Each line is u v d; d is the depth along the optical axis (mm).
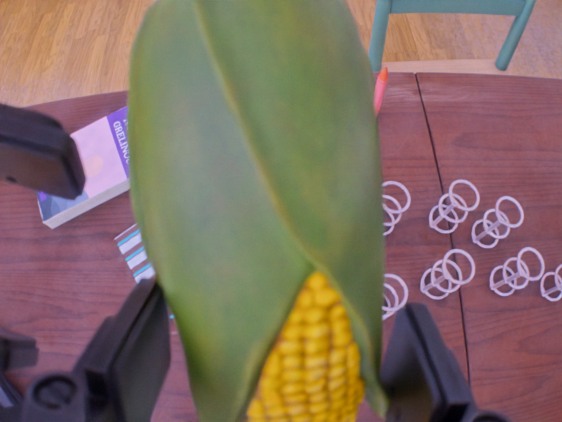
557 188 485
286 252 74
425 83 548
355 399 97
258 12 69
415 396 85
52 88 1509
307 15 72
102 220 494
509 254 458
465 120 525
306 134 71
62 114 556
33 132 84
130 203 500
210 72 70
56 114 557
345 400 92
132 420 82
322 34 74
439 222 476
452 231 468
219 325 80
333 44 75
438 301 443
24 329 446
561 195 481
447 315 437
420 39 1515
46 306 457
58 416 62
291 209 71
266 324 77
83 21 1643
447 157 506
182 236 79
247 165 71
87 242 484
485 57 1479
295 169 70
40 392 68
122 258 475
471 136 516
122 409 77
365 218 80
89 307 455
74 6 1691
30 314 453
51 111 560
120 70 1515
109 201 502
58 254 480
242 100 69
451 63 910
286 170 70
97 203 499
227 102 69
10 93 1521
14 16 1715
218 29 69
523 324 427
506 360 414
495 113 528
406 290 389
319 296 78
